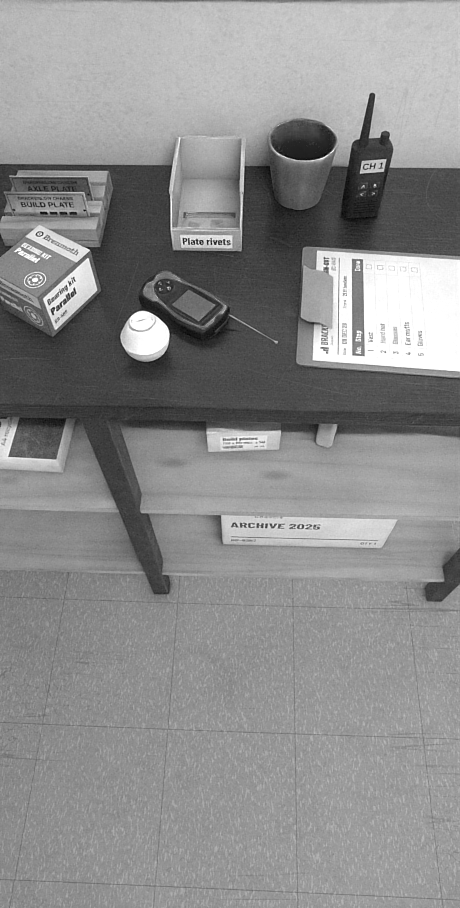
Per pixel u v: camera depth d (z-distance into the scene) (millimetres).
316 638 1482
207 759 1349
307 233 916
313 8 805
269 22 822
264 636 1487
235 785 1321
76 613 1524
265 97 910
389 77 878
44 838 1276
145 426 1193
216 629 1498
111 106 931
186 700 1414
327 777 1326
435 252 891
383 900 1212
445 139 956
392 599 1529
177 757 1352
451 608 1514
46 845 1270
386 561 1416
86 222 887
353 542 1403
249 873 1238
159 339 756
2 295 811
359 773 1329
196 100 918
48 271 777
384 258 880
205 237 878
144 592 1550
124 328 760
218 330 807
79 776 1335
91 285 835
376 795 1306
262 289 857
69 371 787
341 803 1300
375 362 782
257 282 865
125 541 1453
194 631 1496
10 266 783
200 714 1397
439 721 1380
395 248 897
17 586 1562
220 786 1321
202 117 940
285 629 1495
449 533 1449
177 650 1473
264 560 1423
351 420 765
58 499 1114
